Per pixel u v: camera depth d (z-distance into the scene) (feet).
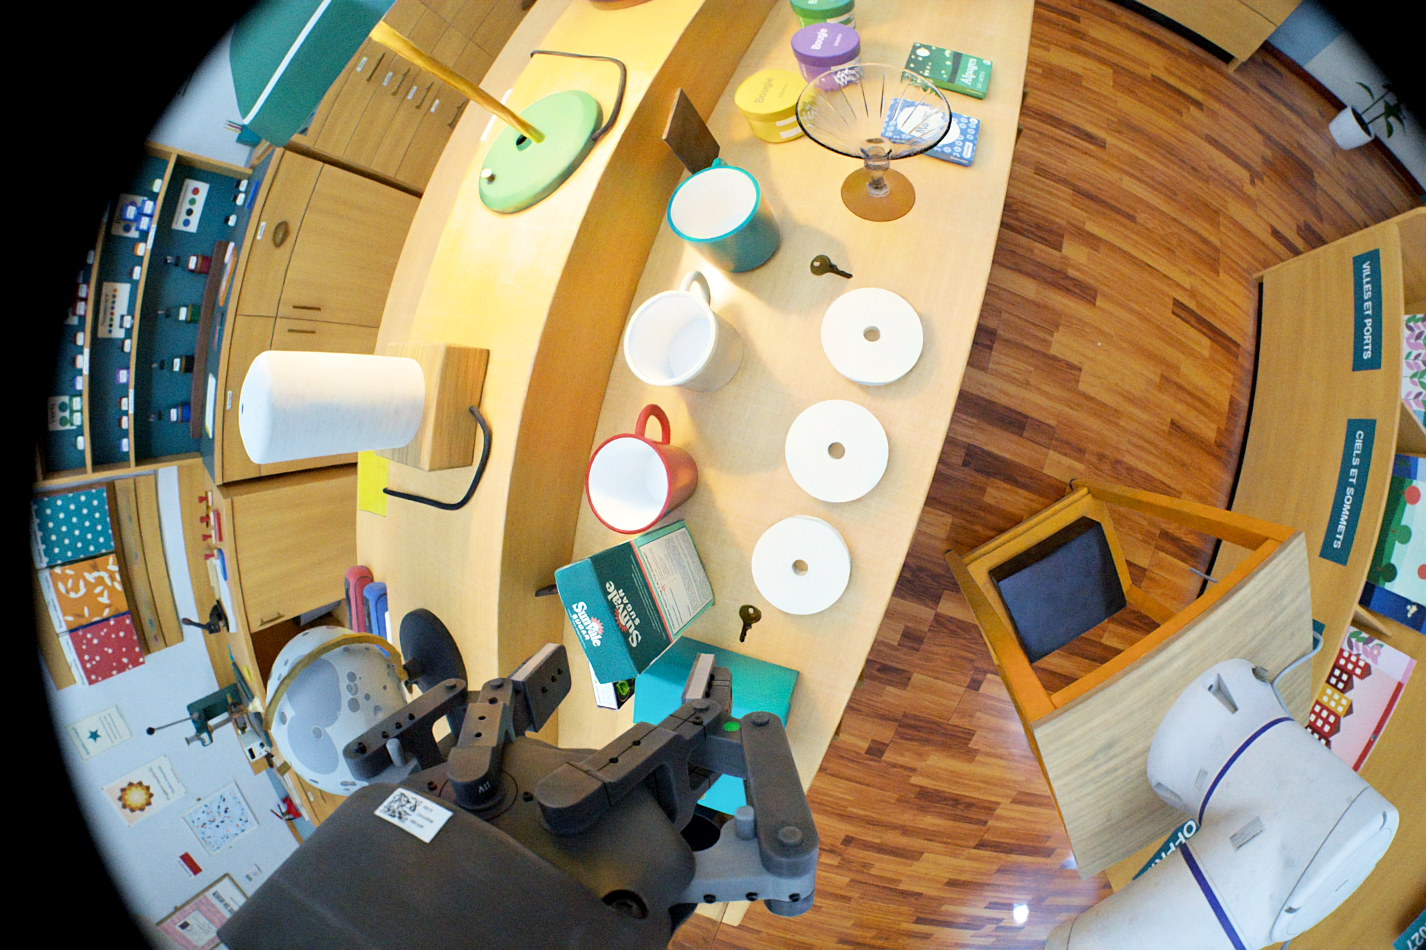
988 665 4.100
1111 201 2.924
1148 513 2.321
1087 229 3.080
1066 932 0.916
